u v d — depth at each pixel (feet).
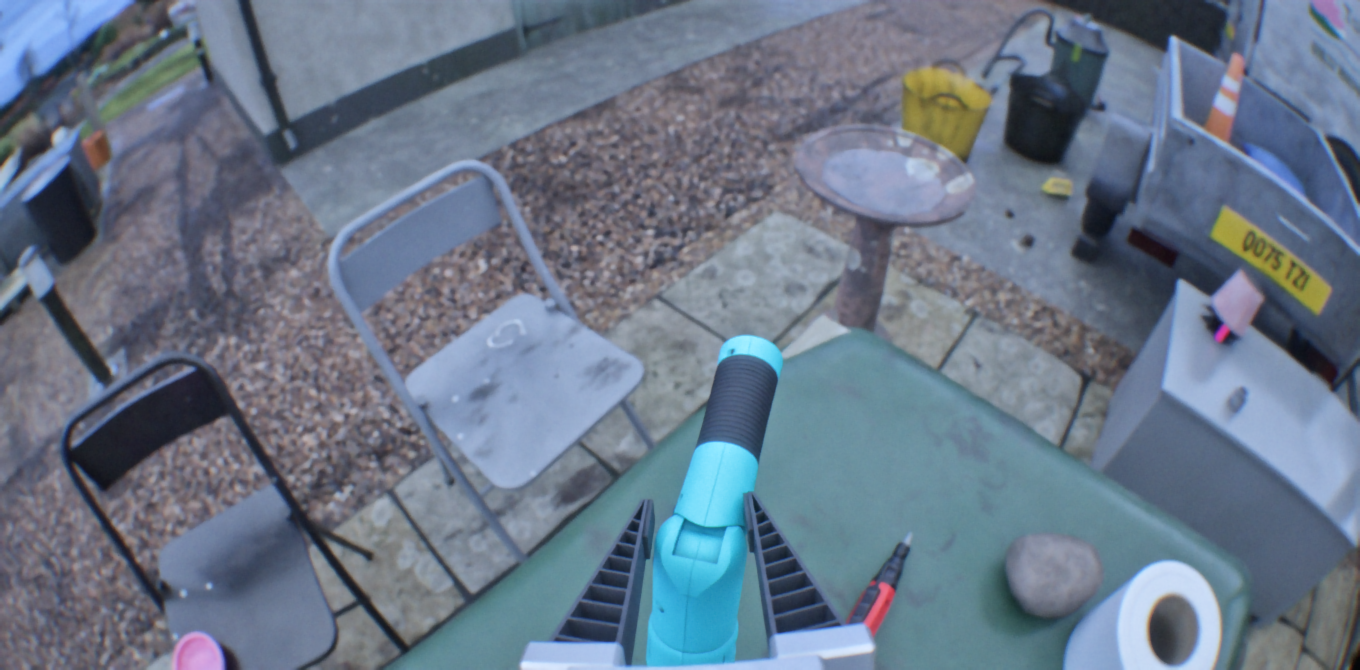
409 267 3.601
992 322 5.843
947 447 2.102
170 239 8.102
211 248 7.722
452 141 9.468
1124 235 6.917
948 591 1.704
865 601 1.638
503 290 6.573
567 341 3.898
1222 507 2.895
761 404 0.958
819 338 2.588
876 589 1.655
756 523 0.727
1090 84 9.276
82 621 3.233
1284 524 2.363
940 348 5.629
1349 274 2.608
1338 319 2.865
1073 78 9.368
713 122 9.336
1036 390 5.133
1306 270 3.135
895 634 1.621
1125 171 5.650
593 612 0.581
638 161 8.518
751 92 10.209
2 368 5.874
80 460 2.170
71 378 5.735
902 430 2.184
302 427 5.231
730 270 6.644
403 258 3.533
